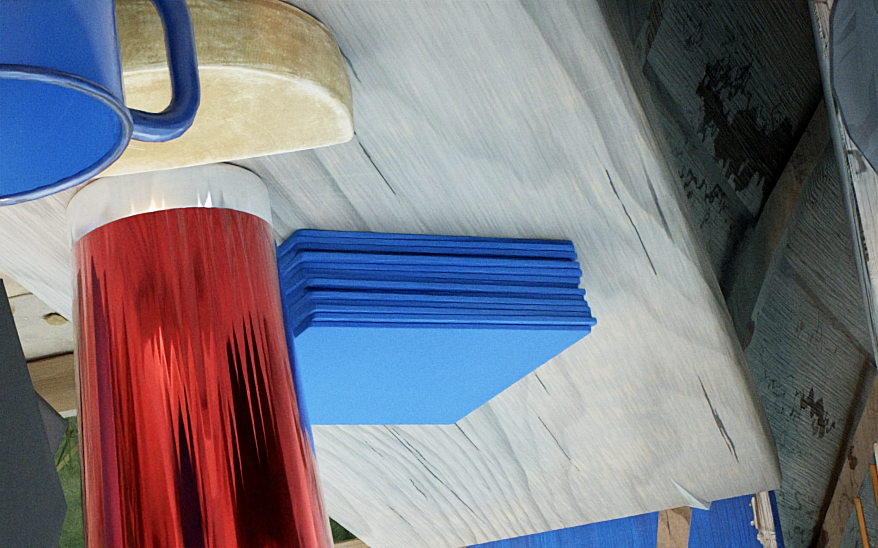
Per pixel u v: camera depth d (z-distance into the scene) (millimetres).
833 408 1554
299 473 764
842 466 1596
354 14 695
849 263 1476
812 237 1407
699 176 1246
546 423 1167
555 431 1184
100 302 780
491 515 1348
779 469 1349
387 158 807
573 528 1409
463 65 739
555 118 790
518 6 702
